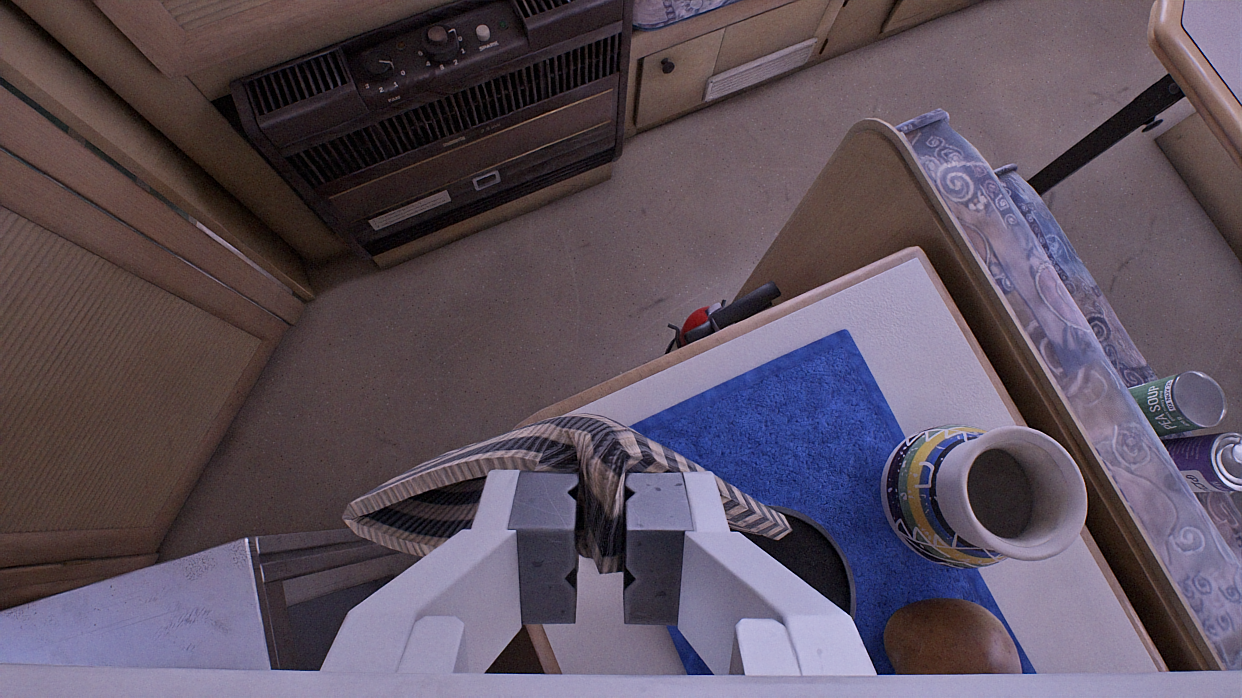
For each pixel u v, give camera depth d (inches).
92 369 36.19
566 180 54.21
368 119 36.00
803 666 2.65
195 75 32.56
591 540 3.78
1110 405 22.09
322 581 43.43
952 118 59.97
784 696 2.20
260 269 54.53
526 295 54.79
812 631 2.82
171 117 34.28
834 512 19.76
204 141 36.83
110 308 35.64
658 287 55.24
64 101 28.04
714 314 31.58
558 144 46.97
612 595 19.19
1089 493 20.74
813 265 32.31
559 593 3.71
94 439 38.46
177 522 49.68
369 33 34.66
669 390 20.72
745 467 20.03
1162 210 58.25
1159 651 20.52
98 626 20.52
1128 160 59.40
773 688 2.24
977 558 16.74
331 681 2.24
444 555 3.29
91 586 20.81
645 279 55.39
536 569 3.64
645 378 20.84
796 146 58.83
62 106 27.86
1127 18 63.31
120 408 39.42
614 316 54.53
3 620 20.48
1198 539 20.97
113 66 30.11
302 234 49.63
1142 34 62.89
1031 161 59.09
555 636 18.88
